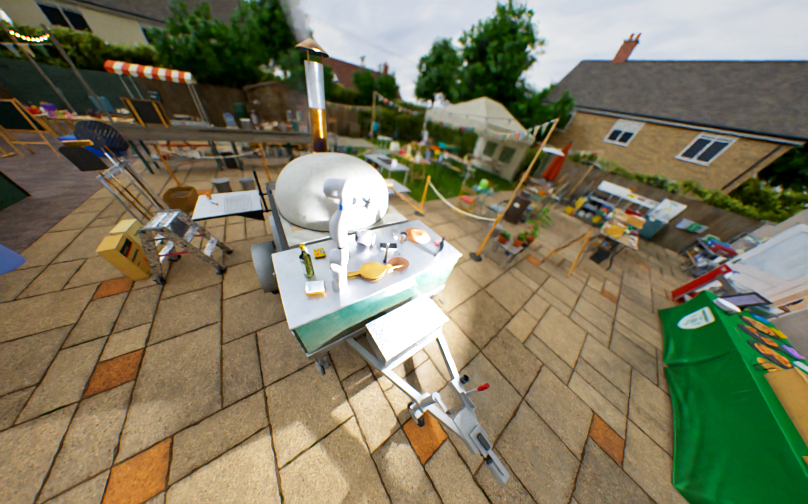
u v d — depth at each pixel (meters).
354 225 1.724
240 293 2.051
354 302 1.163
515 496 1.177
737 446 1.232
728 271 2.951
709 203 5.609
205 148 5.787
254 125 5.448
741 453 1.191
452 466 1.261
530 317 2.531
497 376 1.833
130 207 2.842
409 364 1.803
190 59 5.979
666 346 2.394
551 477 1.276
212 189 3.760
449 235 3.909
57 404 1.099
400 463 1.236
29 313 1.452
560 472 1.304
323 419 1.356
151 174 3.835
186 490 0.966
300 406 1.390
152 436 1.096
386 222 1.975
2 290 1.540
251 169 4.954
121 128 3.201
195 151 4.143
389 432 1.365
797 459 0.993
